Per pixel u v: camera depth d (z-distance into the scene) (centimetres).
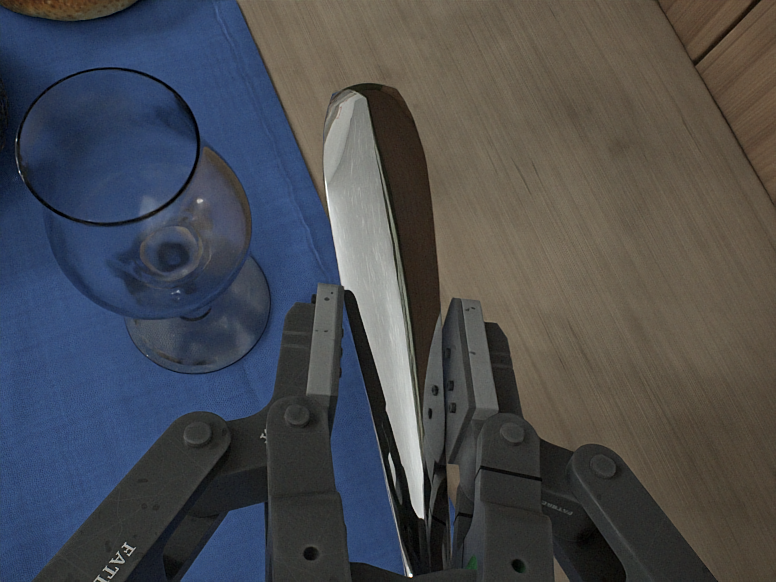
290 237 30.2
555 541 14.1
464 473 14.4
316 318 15.2
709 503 29.9
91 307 27.9
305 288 29.6
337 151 17.6
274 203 30.5
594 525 13.7
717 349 32.1
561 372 30.5
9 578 24.8
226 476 12.4
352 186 17.3
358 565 11.1
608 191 33.5
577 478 13.0
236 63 32.1
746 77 34.0
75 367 27.1
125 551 10.5
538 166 33.3
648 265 32.7
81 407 26.8
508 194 32.6
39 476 26.0
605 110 34.8
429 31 34.5
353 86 18.2
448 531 15.3
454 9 35.1
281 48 32.9
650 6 37.2
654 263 32.8
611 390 30.7
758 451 31.0
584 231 32.7
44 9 29.9
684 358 31.7
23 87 30.1
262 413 13.5
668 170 34.4
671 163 34.6
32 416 26.5
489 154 33.1
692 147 35.0
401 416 15.8
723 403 31.4
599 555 13.9
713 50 35.4
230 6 32.9
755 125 34.6
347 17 34.0
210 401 27.7
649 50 36.3
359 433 28.2
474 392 14.3
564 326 31.2
